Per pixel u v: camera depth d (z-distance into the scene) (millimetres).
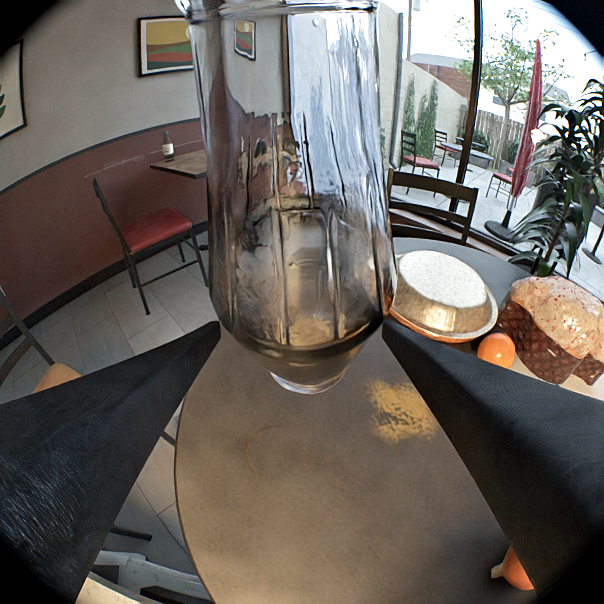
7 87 477
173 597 328
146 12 847
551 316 287
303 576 158
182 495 216
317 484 237
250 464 252
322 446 270
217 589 139
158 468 819
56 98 824
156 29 992
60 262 1383
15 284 1125
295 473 246
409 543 177
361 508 214
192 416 292
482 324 376
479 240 1631
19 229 1032
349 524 201
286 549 181
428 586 133
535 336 313
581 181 558
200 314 1490
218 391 322
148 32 971
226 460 254
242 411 302
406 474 238
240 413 300
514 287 368
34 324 1335
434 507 204
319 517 208
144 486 749
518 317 359
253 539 188
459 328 368
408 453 258
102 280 1717
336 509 214
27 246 1126
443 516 194
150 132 1479
